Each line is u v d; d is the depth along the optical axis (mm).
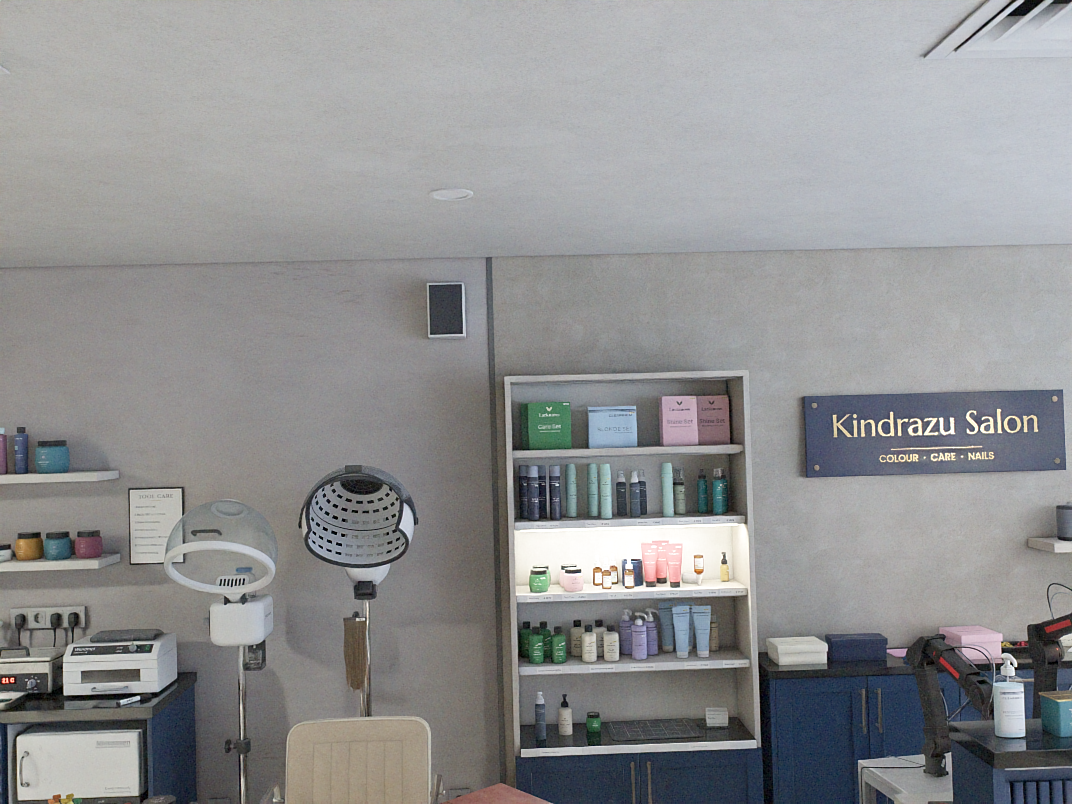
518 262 4094
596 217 3384
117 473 4005
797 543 4099
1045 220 3653
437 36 1800
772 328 4119
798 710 3770
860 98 2212
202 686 4012
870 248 4140
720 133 2448
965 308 4145
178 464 4032
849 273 4134
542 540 4040
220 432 4040
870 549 4108
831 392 4119
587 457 3837
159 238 3532
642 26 1780
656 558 3902
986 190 3143
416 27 1757
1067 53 1955
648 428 4065
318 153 2524
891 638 4101
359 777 3404
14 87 1997
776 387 4113
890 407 4089
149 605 4014
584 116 2285
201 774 4003
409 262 4081
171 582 4019
